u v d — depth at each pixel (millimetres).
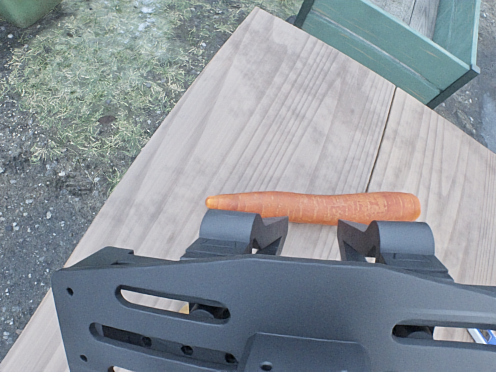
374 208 219
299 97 270
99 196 935
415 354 61
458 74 763
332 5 775
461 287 57
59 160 942
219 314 91
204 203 218
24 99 982
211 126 240
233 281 67
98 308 79
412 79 852
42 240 849
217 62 264
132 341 97
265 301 67
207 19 1289
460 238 260
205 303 87
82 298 79
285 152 247
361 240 121
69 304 81
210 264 68
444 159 288
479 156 304
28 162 915
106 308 78
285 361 59
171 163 223
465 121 1463
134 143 1021
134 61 1132
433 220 259
